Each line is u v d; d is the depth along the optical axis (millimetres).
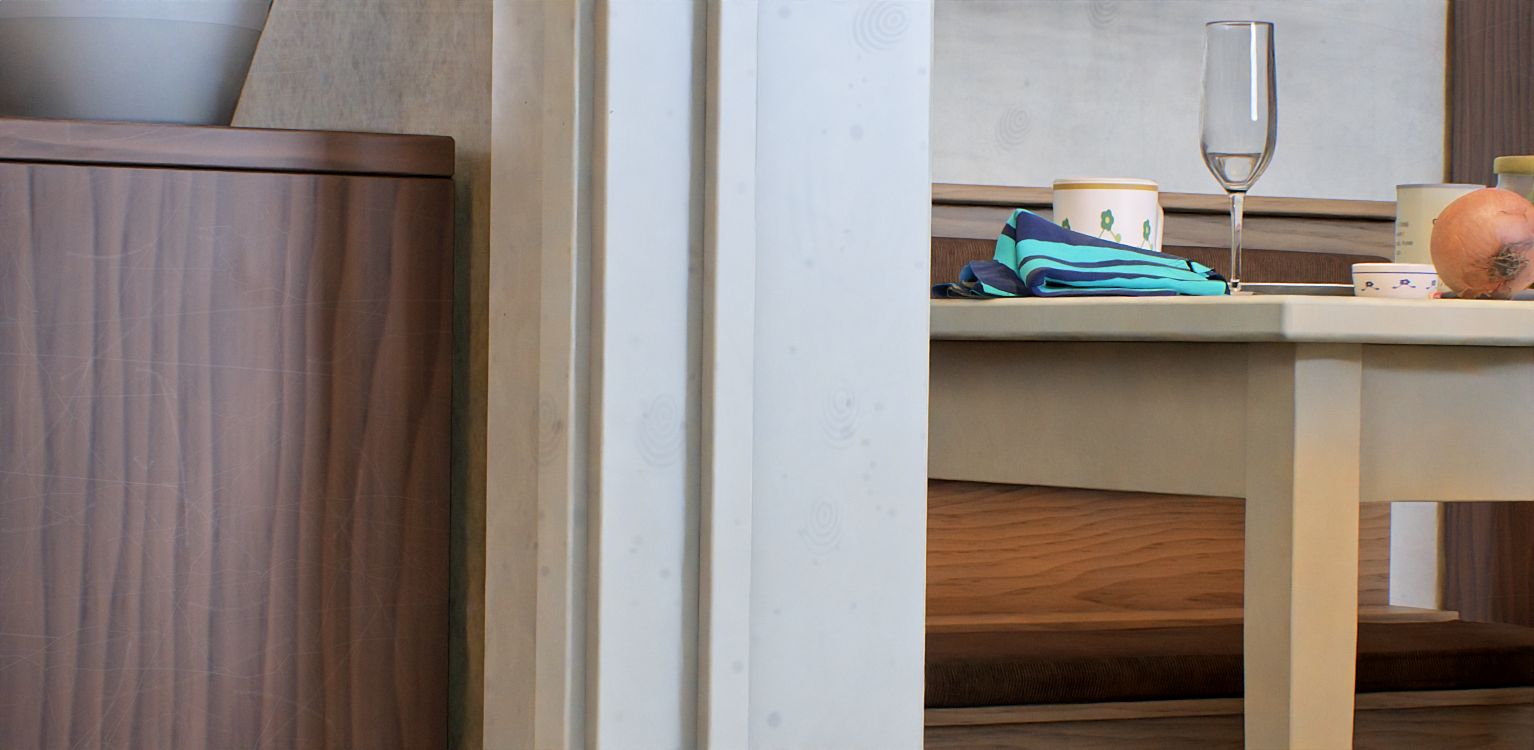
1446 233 2552
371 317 1656
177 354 1615
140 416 1607
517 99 1610
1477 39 4085
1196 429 2540
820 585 1621
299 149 1639
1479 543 4077
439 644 1674
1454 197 3265
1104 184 2953
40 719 1589
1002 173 3868
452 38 1703
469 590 1684
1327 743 2439
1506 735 3638
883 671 1636
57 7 1635
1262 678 2450
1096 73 3920
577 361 1578
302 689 1644
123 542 1605
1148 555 3937
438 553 1673
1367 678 3527
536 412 1592
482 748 1672
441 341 1672
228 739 1629
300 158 1639
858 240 1627
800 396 1615
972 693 3318
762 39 1603
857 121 1625
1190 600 3963
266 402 1634
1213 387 2524
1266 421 2447
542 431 1589
